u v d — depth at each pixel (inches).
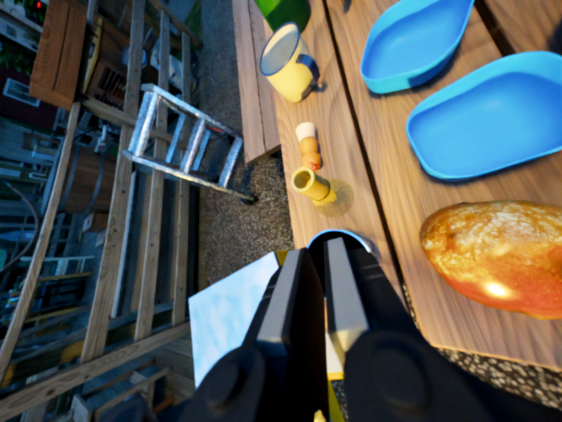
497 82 7.27
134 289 53.28
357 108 11.27
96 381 108.65
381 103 10.47
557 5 7.46
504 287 5.53
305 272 2.08
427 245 7.16
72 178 113.08
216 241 66.01
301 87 12.88
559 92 6.21
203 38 100.74
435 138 8.52
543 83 6.48
